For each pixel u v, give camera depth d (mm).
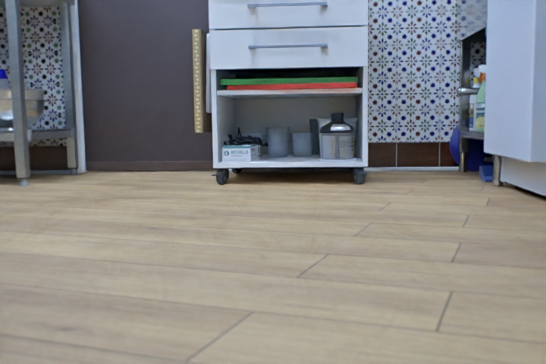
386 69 2882
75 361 673
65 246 1290
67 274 1054
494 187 2224
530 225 1455
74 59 3036
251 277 1017
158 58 3057
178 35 3036
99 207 1860
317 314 821
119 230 1467
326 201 1919
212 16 2333
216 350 699
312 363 658
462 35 2705
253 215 1664
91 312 844
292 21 2312
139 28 3047
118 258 1171
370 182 2453
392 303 865
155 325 787
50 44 2989
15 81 2436
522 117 1800
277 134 2923
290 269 1067
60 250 1251
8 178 2853
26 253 1227
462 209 1716
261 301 883
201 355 685
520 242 1263
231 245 1275
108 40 3066
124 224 1551
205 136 3085
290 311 836
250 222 1553
